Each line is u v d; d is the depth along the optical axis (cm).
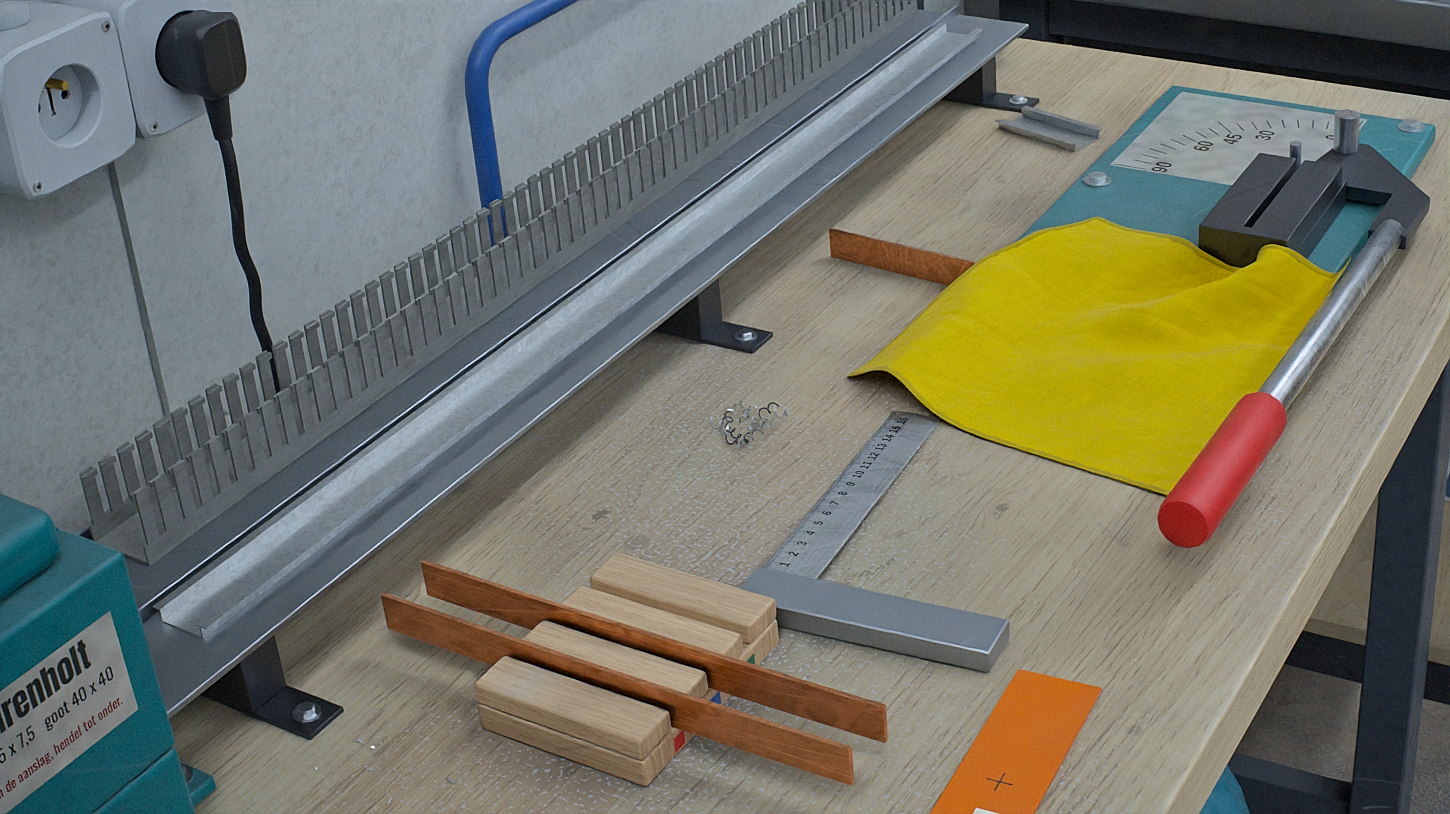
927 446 110.4
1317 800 173.2
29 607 74.8
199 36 98.2
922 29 151.9
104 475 96.1
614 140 130.7
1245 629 94.1
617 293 117.5
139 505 93.3
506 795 86.2
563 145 140.9
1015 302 122.5
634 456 110.9
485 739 89.7
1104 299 124.0
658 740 86.5
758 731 85.1
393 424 104.4
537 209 124.5
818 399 115.5
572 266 121.2
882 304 125.4
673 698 86.9
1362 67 169.0
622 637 91.5
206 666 87.2
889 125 137.9
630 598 95.5
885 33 153.2
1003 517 103.8
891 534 103.0
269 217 116.2
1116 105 151.7
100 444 107.0
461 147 131.0
